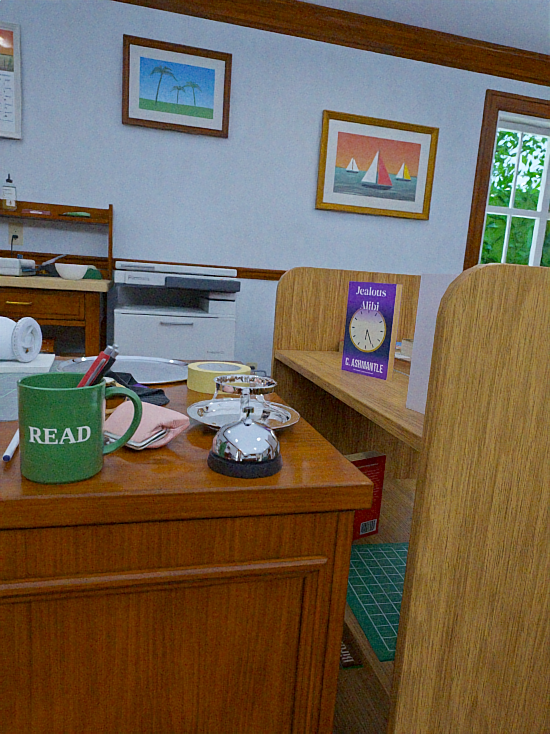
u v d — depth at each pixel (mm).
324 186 2966
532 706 674
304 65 2836
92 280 2400
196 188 2813
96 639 496
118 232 2755
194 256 2878
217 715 546
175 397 848
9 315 2160
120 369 1038
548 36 2864
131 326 2302
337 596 555
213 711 544
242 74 2764
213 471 541
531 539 620
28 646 480
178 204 2805
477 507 591
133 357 1169
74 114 2599
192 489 493
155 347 2346
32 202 2585
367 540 1025
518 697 665
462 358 549
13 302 2120
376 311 920
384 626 766
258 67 2778
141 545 490
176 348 2371
